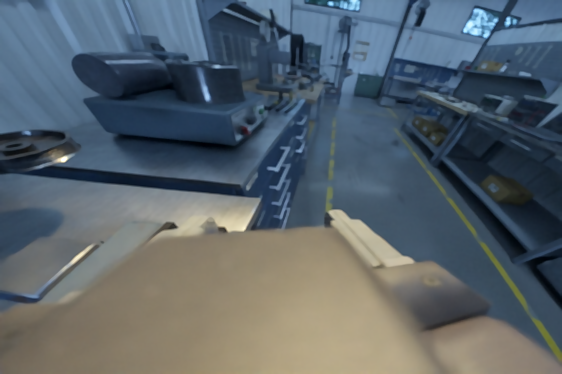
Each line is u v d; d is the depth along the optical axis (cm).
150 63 49.3
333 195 175.0
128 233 16.4
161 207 33.9
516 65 220.6
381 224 152.0
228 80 51.2
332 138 294.1
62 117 53.3
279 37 217.5
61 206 30.4
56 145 21.0
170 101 50.2
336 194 176.9
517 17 512.0
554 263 116.0
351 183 195.8
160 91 55.4
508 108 204.7
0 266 14.9
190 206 35.1
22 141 21.3
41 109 46.9
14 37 39.0
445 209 180.5
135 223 17.4
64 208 30.2
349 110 472.3
